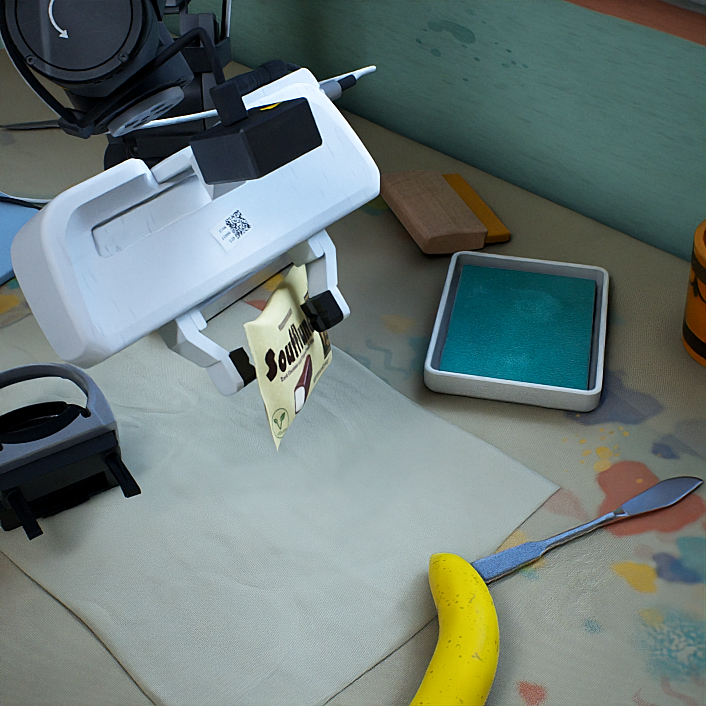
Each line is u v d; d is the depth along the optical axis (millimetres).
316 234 595
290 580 661
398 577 662
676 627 636
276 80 609
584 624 638
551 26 908
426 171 973
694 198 891
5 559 674
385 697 602
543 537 687
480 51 970
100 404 697
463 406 778
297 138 506
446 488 717
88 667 616
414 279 891
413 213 915
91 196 510
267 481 722
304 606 647
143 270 527
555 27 905
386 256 916
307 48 1121
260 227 567
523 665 617
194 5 1213
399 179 955
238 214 561
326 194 594
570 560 673
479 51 971
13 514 684
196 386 793
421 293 877
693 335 803
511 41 942
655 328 843
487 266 887
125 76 498
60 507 700
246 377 556
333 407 776
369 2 1033
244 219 563
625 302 868
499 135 1001
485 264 886
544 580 662
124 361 814
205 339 546
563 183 976
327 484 720
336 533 689
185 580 661
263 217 569
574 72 913
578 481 723
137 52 482
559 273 877
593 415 770
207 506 706
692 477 719
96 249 519
